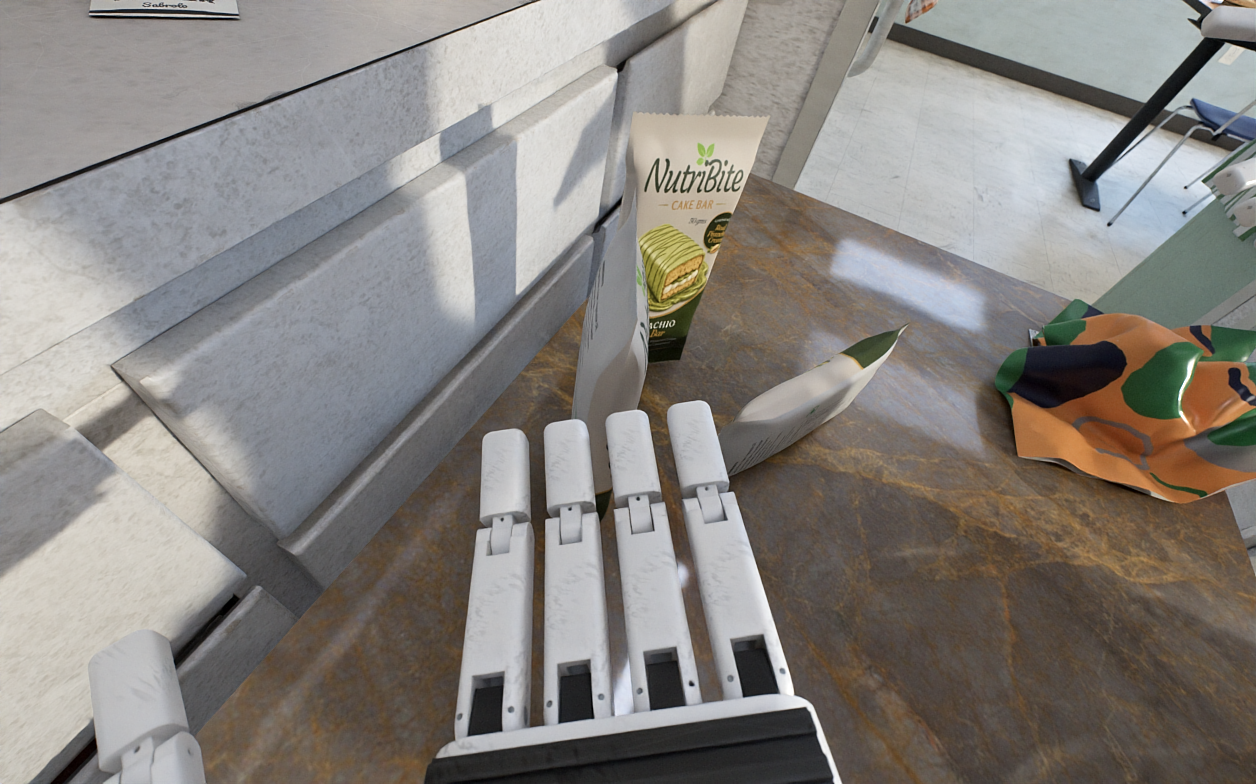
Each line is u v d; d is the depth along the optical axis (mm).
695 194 280
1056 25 3374
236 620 302
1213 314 1139
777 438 318
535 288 519
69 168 139
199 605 268
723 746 93
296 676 245
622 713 257
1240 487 955
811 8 739
